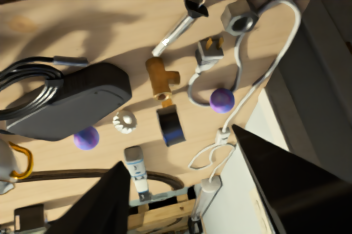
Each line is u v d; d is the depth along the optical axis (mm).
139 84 381
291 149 437
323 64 490
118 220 125
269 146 103
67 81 323
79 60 269
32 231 792
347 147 444
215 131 616
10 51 276
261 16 318
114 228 122
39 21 253
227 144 707
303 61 502
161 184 950
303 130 447
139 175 663
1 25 247
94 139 432
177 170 836
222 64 386
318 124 458
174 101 448
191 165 824
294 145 439
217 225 1398
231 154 799
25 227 763
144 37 303
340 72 477
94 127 462
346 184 70
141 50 320
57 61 260
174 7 276
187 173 900
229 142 713
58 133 384
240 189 802
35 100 305
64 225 107
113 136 511
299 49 511
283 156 94
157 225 2178
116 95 335
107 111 362
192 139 626
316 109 468
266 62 409
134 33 294
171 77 334
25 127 349
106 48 304
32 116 331
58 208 902
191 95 433
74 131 390
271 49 382
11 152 405
